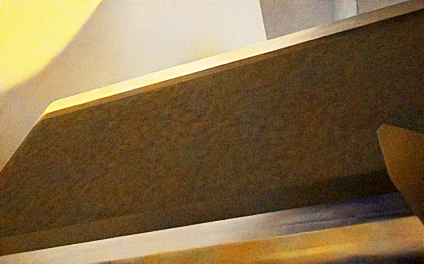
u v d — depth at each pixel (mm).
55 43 297
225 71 131
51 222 108
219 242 84
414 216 73
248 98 116
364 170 84
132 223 97
